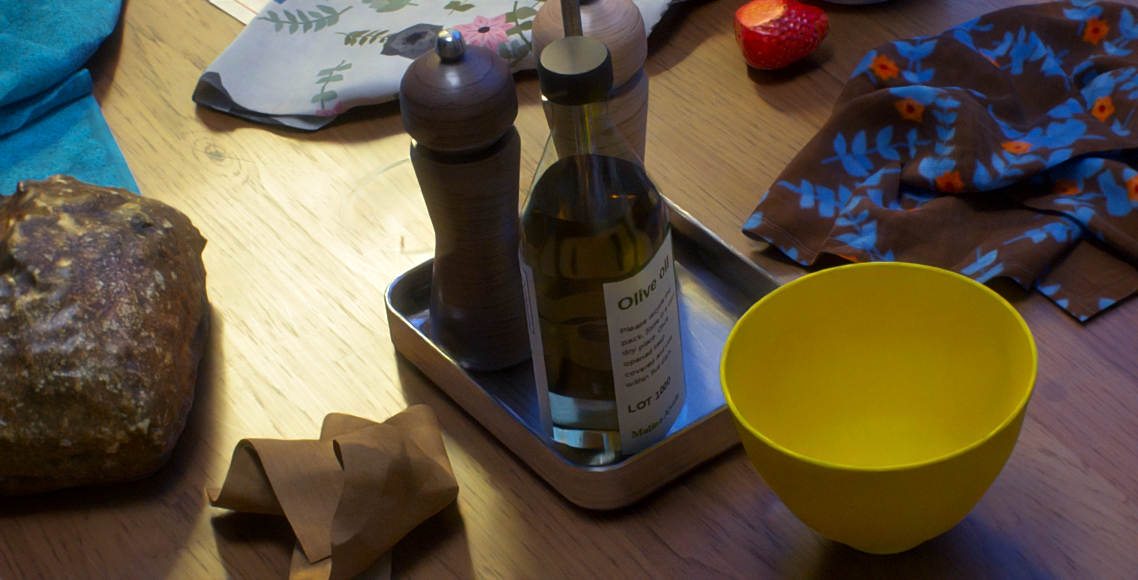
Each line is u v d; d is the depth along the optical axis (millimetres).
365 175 1471
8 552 1285
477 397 1304
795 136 1462
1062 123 1411
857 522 1177
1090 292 1345
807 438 1255
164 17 1600
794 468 1164
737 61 1516
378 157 1482
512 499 1282
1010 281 1362
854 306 1250
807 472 1161
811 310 1246
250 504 1265
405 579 1250
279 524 1283
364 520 1229
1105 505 1243
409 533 1272
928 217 1381
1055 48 1486
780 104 1484
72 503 1306
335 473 1260
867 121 1427
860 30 1527
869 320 1254
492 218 1296
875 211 1378
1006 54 1486
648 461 1259
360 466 1223
